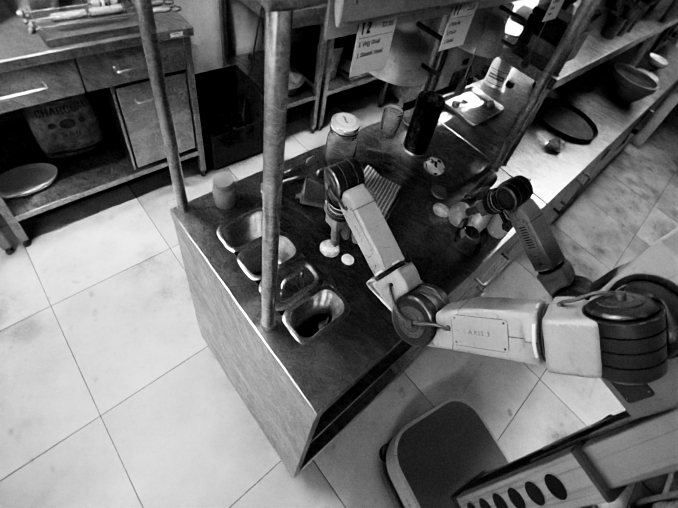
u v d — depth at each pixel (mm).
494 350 610
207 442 1509
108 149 2111
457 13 581
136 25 1656
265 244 681
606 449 742
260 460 1506
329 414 1164
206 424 1548
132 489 1372
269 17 404
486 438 1453
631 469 704
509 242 1381
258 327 907
